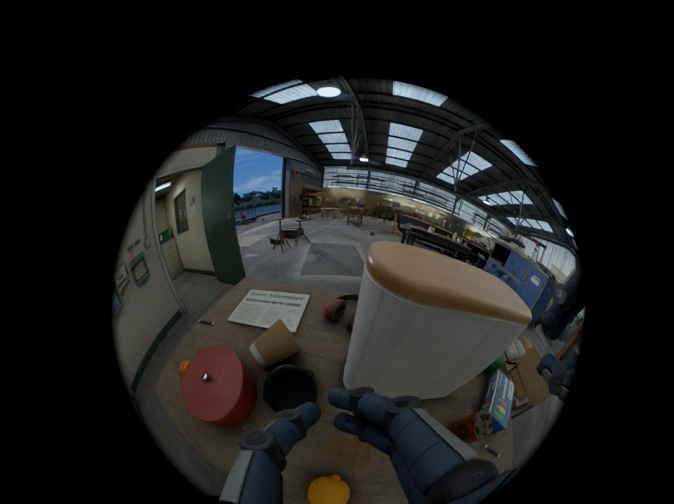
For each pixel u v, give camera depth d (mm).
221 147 1330
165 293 869
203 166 572
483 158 2018
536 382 265
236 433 190
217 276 1819
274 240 3222
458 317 123
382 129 3176
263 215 10110
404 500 100
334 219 7342
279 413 77
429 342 151
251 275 2082
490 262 3306
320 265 2485
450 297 110
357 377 251
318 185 9769
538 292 1355
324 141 4803
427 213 9979
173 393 171
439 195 8307
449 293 110
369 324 168
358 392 83
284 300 550
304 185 7529
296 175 6468
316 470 172
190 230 1425
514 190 2404
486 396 273
